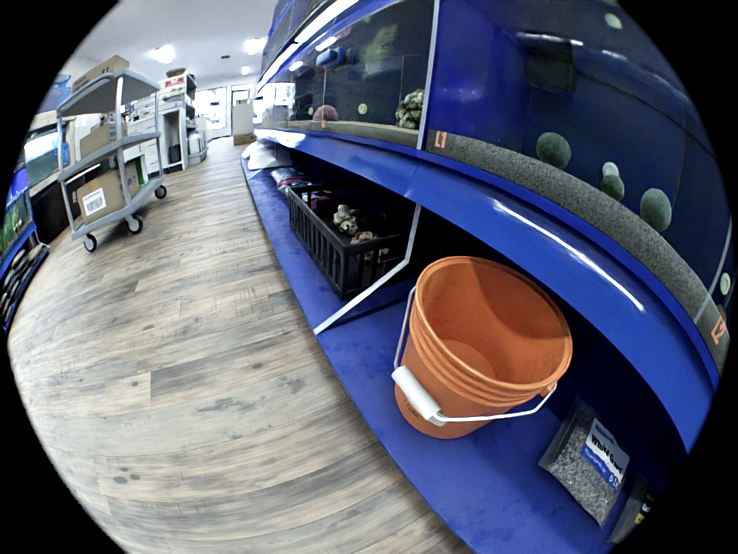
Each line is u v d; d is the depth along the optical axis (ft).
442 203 0.940
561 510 0.376
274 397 1.089
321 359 1.338
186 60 9.063
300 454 0.859
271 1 4.922
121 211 1.894
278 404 1.060
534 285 0.836
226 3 3.738
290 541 0.466
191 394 0.963
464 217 0.857
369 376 1.119
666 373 0.188
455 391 0.575
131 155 4.376
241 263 2.023
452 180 0.907
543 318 0.773
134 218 2.204
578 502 0.345
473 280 0.991
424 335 0.637
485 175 0.737
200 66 11.839
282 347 1.367
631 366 0.719
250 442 0.851
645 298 0.318
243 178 4.618
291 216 2.339
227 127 23.566
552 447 0.717
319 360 1.345
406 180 1.105
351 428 1.011
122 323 1.162
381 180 1.244
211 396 0.996
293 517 0.580
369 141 1.279
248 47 10.966
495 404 0.533
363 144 1.416
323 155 1.834
